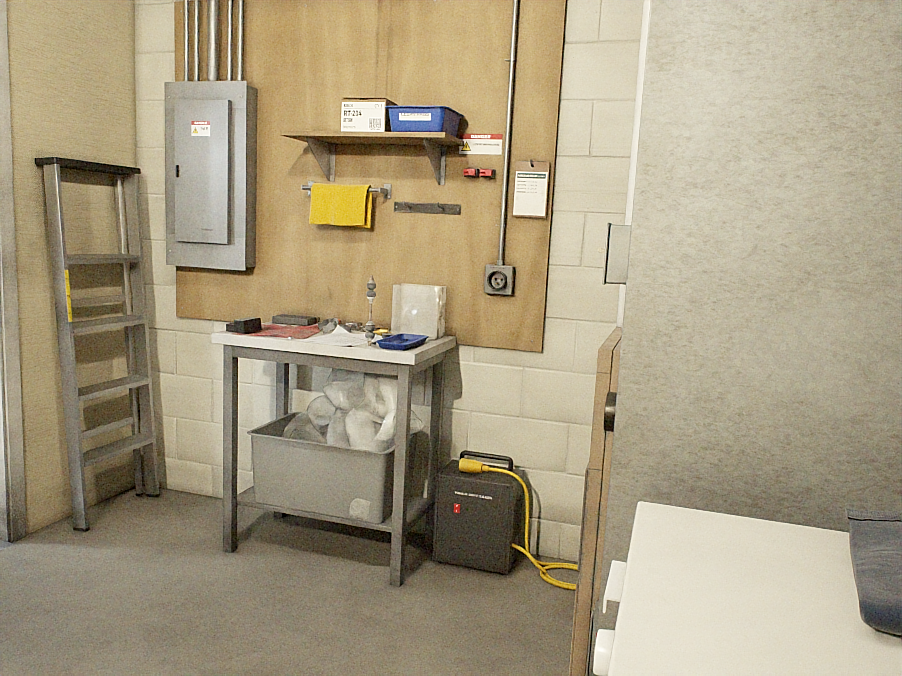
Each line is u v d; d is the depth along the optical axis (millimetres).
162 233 3294
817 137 1162
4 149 2636
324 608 2457
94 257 2967
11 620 2290
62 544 2829
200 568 2693
